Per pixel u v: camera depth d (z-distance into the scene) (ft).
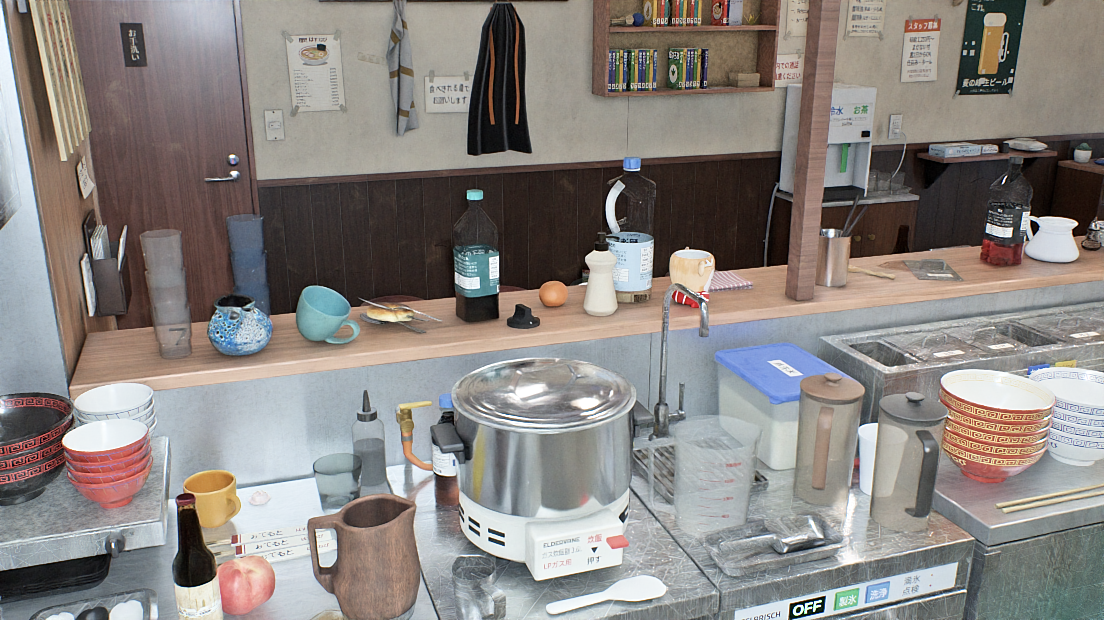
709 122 14.866
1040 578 5.909
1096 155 17.577
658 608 4.904
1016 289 7.613
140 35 11.986
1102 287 7.999
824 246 7.320
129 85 12.117
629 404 5.149
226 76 12.448
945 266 7.909
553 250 14.673
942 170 16.052
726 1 13.880
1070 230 8.058
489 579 4.682
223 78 12.444
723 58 14.589
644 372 6.808
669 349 6.817
